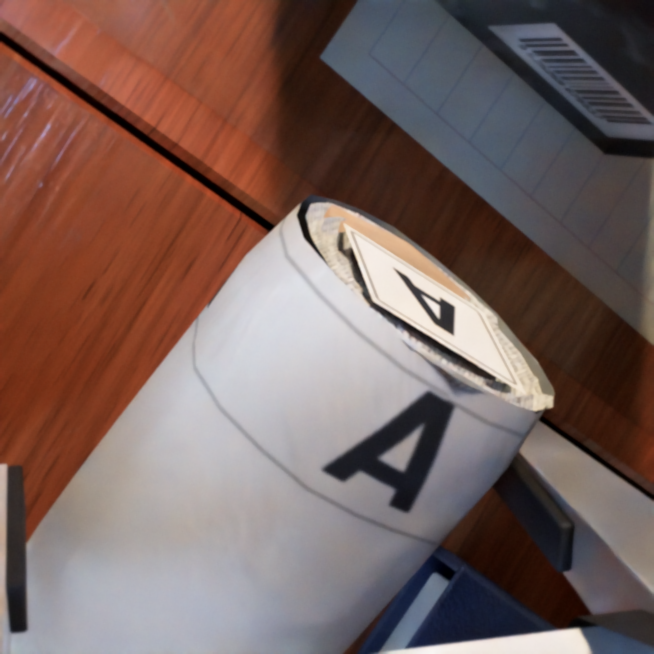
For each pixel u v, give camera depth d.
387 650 0.331
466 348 0.162
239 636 0.163
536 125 0.329
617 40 0.269
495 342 0.172
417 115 0.314
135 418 0.172
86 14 0.278
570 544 0.165
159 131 0.289
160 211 0.292
